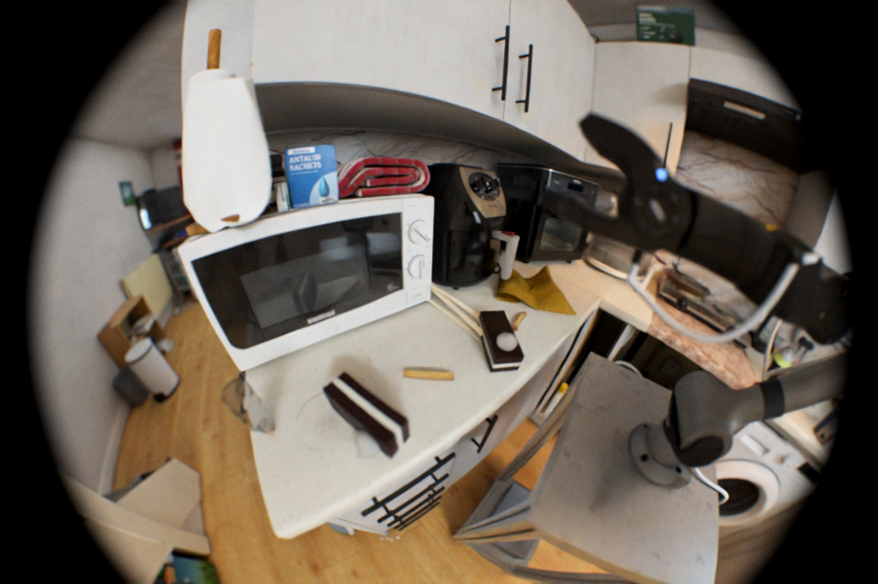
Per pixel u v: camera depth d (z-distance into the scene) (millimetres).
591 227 160
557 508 182
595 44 412
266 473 198
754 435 249
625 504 167
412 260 448
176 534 284
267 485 186
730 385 327
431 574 556
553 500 190
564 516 173
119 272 886
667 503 149
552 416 495
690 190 102
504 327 405
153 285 1406
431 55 246
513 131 487
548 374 784
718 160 414
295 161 252
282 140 395
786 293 55
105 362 598
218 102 133
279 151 406
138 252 1200
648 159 105
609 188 902
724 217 86
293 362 362
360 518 357
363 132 511
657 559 97
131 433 604
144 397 838
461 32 236
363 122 449
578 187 651
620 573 114
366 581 503
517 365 371
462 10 204
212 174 173
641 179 116
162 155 1332
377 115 397
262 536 547
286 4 91
